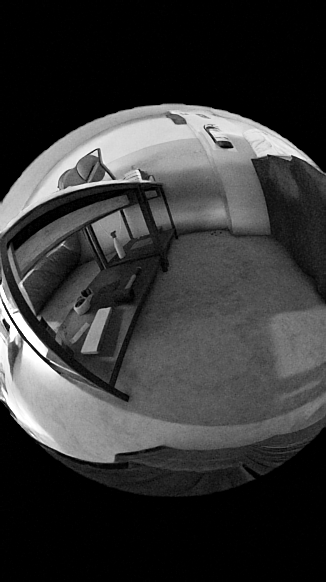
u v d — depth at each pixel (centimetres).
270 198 81.5
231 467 5.8
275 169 43.4
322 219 27.8
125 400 47.2
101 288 92.6
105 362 49.2
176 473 6.8
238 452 16.1
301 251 64.5
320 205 21.2
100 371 46.4
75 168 28.5
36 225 29.3
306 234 51.1
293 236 70.0
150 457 15.4
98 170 41.1
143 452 19.1
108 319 66.7
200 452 22.7
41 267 123.5
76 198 31.2
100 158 34.2
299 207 44.5
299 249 66.5
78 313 76.4
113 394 42.1
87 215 45.4
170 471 7.8
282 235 90.5
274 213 89.6
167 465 11.0
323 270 45.6
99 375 45.1
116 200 64.1
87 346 54.6
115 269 111.6
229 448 23.6
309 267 60.1
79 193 31.8
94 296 89.1
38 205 15.6
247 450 14.8
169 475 5.8
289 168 22.1
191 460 14.9
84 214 43.7
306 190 25.6
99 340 55.9
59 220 32.1
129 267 105.8
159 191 128.8
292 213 56.1
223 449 23.1
